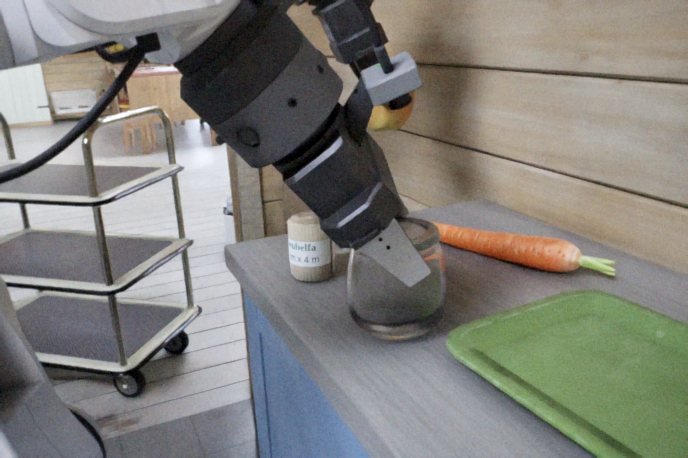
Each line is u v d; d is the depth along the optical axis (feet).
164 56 1.237
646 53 1.939
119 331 5.737
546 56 2.336
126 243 6.770
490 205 2.740
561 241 1.955
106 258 5.495
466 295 1.856
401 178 3.543
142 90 17.793
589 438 1.139
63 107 26.929
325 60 1.301
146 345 6.246
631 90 2.014
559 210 2.411
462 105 2.883
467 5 2.722
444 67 2.980
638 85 1.988
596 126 2.173
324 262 1.979
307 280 1.991
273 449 2.457
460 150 2.962
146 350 6.148
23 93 24.936
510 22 2.487
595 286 1.882
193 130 22.842
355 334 1.650
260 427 2.569
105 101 1.034
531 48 2.402
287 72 1.212
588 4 2.114
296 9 4.593
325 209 1.357
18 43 1.005
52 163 6.917
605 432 1.203
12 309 2.239
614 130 2.104
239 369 6.695
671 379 1.368
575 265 1.927
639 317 1.603
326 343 1.609
